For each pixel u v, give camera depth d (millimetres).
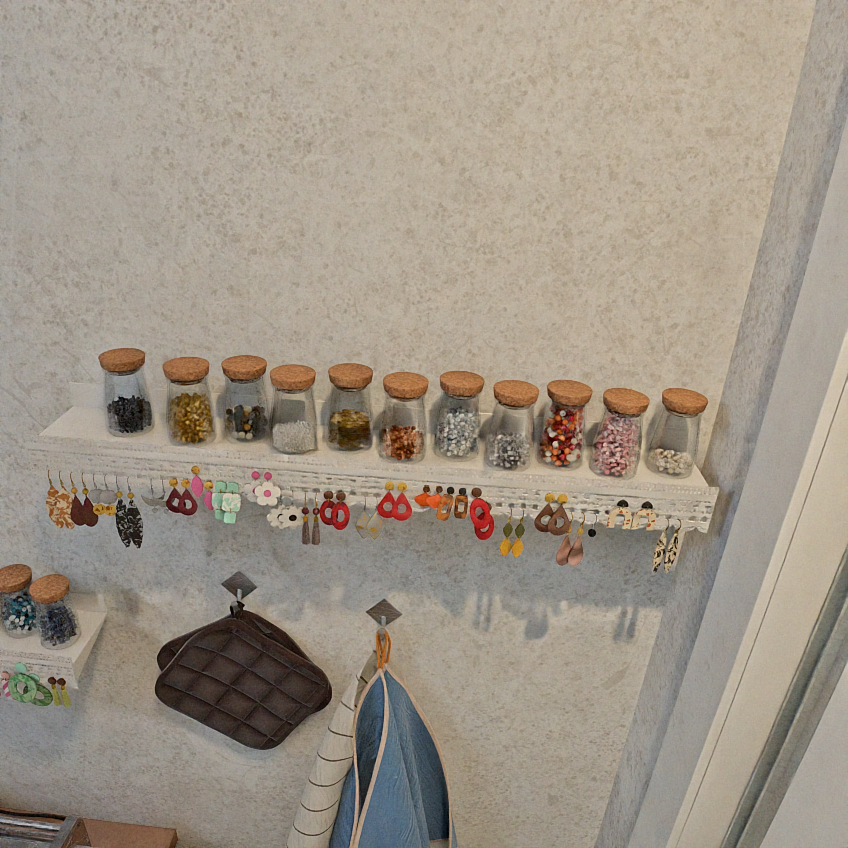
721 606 678
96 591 910
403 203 678
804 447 545
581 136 644
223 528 855
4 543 884
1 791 1112
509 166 659
